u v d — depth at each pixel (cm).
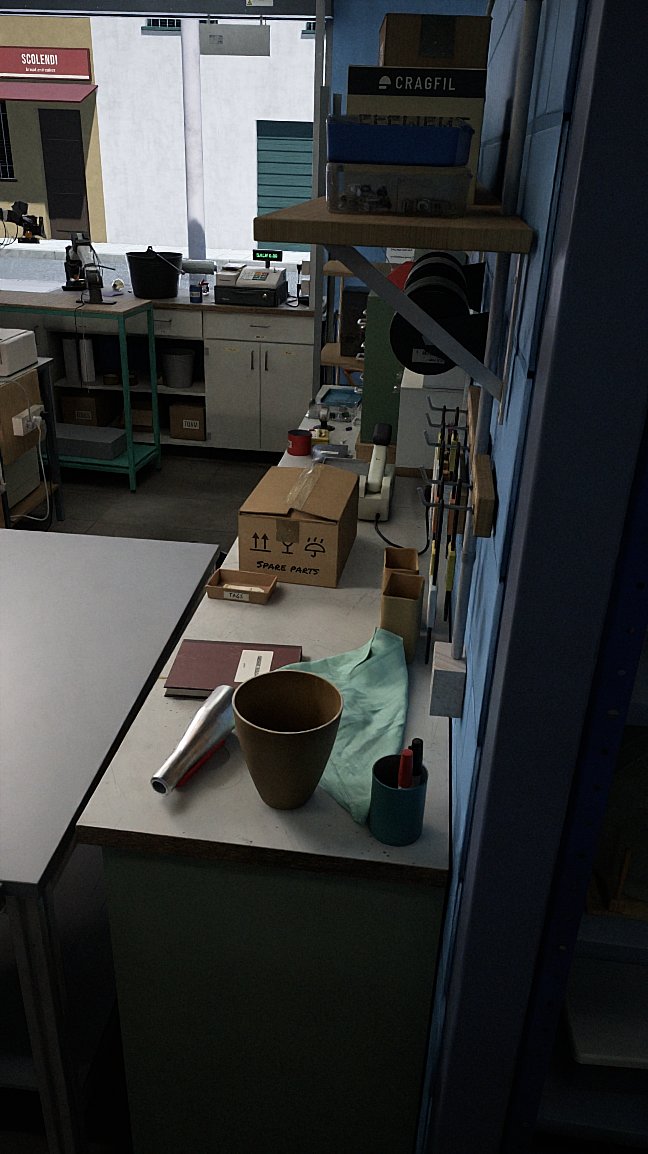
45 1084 139.8
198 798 120.1
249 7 539.4
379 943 118.3
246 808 118.6
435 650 117.9
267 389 494.5
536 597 75.1
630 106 58.4
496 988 96.5
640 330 64.4
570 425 68.2
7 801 133.1
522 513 75.4
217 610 169.3
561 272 64.5
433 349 104.0
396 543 201.3
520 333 82.6
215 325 482.5
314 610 170.5
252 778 117.4
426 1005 122.4
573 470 69.7
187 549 218.8
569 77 64.9
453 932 104.6
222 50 553.7
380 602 174.5
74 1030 157.9
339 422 290.6
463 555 109.2
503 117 142.4
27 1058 152.9
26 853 123.5
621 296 63.6
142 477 491.5
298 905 117.2
